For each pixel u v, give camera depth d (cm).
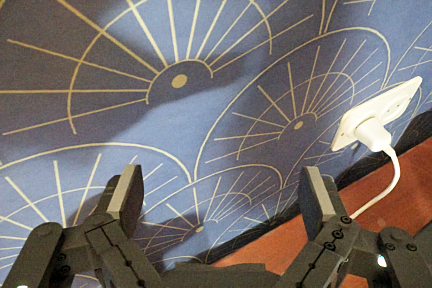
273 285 11.5
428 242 44.4
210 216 45.9
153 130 28.3
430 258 43.2
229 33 25.0
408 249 12.7
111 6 19.2
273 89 32.7
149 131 28.1
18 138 22.2
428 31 40.2
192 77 26.3
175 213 40.3
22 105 20.7
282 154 43.6
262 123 36.0
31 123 21.9
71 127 23.8
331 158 53.4
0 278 32.0
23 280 11.4
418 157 63.4
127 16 20.1
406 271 11.8
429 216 56.6
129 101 24.8
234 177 41.4
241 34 25.7
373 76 41.2
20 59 18.7
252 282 11.6
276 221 61.8
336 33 31.5
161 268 50.3
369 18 32.4
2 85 19.2
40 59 19.2
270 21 26.2
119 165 29.2
